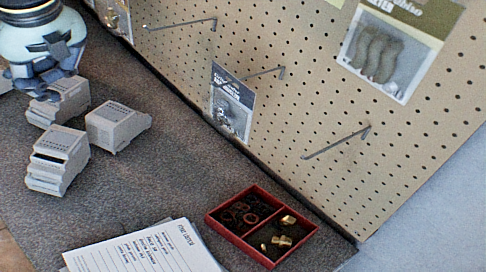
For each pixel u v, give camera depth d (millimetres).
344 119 567
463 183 512
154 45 834
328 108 578
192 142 754
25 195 569
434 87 460
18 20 360
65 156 569
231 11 632
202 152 742
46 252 509
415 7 336
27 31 376
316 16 528
